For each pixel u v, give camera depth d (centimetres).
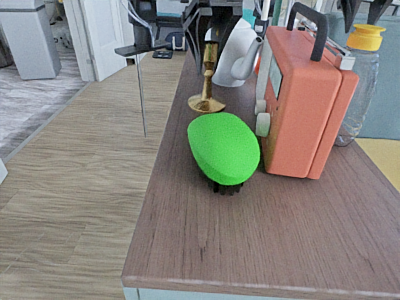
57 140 169.1
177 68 303.5
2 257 101.0
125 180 140.7
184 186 29.6
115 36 268.9
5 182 135.0
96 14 235.6
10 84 241.2
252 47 44.4
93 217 119.1
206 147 25.6
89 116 197.8
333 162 34.8
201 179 30.7
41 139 169.2
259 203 28.0
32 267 98.3
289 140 28.0
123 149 164.3
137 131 183.1
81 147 163.9
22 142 165.3
